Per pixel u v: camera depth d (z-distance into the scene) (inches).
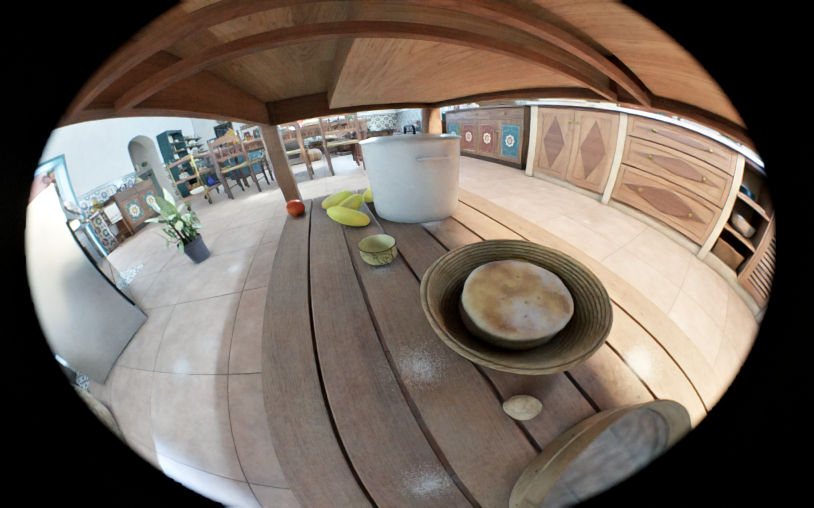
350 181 76.02
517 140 72.28
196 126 141.78
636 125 24.38
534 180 64.96
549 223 37.44
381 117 215.23
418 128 170.45
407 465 4.58
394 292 16.05
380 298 15.59
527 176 69.87
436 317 9.95
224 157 66.77
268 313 14.47
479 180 65.55
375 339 12.35
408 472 4.12
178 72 2.09
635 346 7.63
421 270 18.11
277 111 25.41
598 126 35.17
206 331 19.50
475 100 21.64
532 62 5.30
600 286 9.83
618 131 30.46
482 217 26.04
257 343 18.81
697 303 11.33
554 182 60.87
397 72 11.37
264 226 47.24
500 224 24.63
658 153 22.77
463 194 33.94
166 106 4.36
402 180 21.73
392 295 15.78
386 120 219.52
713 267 13.78
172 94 4.36
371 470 4.24
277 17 3.37
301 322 13.73
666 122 15.79
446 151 20.09
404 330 12.85
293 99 24.91
